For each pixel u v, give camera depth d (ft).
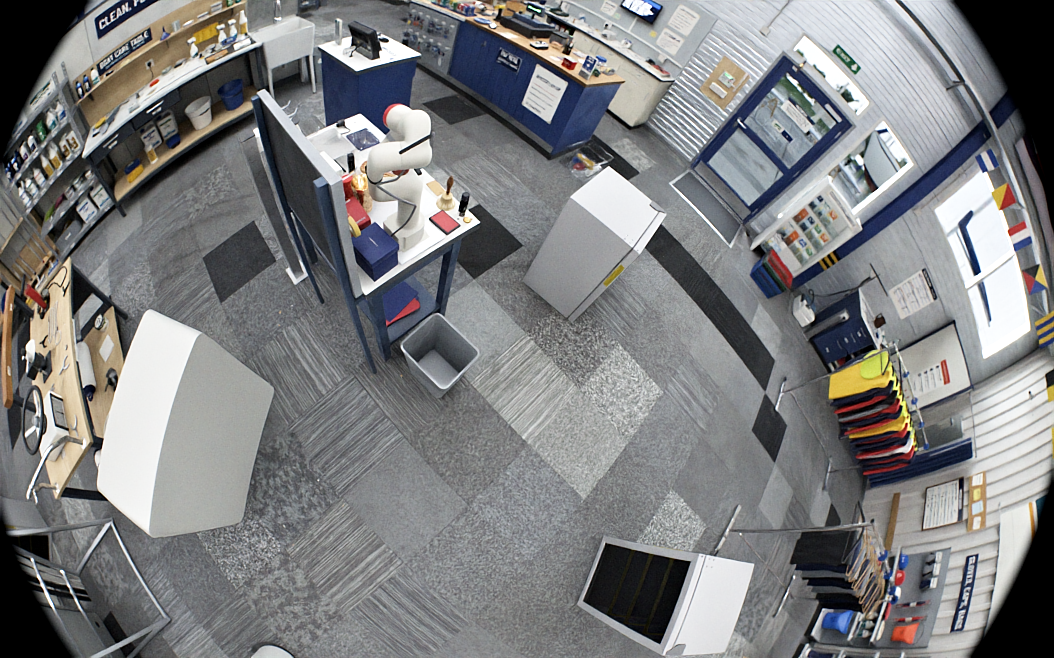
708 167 12.292
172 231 5.445
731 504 7.277
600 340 7.862
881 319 8.697
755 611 6.198
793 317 11.416
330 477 5.163
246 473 4.408
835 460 9.450
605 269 6.019
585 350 7.641
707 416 8.029
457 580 5.110
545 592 5.414
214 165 6.452
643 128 13.106
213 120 6.179
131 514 1.681
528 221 8.602
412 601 4.715
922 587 3.093
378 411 5.884
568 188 9.603
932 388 5.971
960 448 4.436
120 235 4.678
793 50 6.270
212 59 4.296
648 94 10.642
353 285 3.284
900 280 7.734
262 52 5.647
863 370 6.449
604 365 7.644
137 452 2.009
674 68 10.154
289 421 5.262
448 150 8.866
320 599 4.186
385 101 6.256
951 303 5.711
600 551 5.877
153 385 2.369
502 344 7.110
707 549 6.618
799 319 11.224
